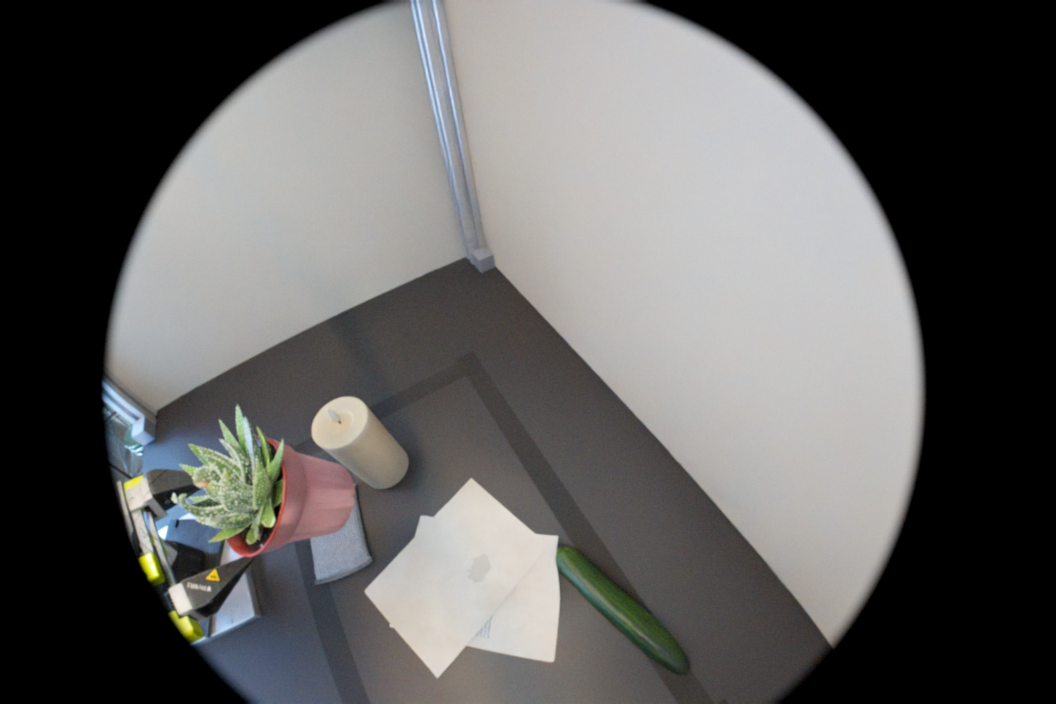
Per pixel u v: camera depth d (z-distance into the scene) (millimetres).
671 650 357
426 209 699
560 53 317
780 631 379
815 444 288
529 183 502
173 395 667
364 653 411
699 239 302
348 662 406
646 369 476
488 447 555
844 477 272
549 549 453
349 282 725
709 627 395
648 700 360
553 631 410
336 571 457
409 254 752
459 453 554
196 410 652
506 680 386
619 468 518
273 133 471
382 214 660
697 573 431
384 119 542
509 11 333
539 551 459
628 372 520
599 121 328
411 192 659
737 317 307
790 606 392
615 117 309
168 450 605
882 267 179
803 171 197
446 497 517
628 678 376
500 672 392
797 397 286
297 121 478
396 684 390
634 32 237
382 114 535
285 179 529
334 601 448
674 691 361
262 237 572
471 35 419
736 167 237
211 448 599
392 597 447
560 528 480
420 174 642
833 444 271
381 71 486
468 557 468
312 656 410
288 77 424
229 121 421
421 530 493
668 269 354
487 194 647
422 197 677
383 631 425
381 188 624
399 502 519
